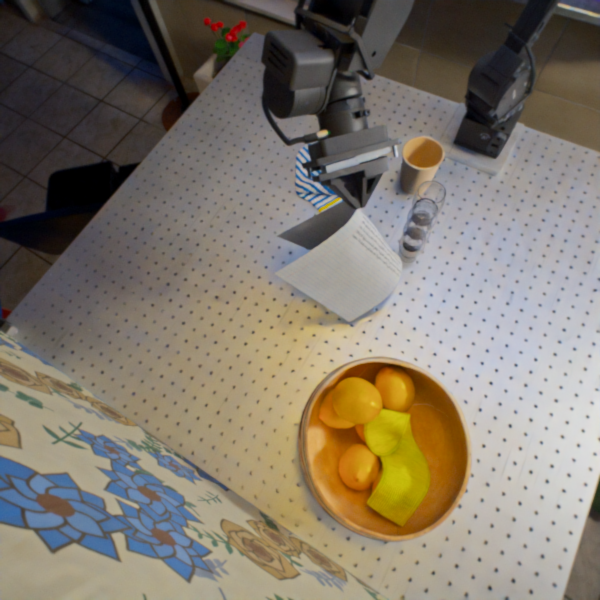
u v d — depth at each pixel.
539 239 0.752
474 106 0.757
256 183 0.846
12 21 2.585
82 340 0.745
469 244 0.759
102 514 0.303
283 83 0.385
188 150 0.892
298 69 0.367
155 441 0.634
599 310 0.694
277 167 0.858
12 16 2.605
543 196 0.787
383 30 0.375
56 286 0.785
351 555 0.584
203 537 0.377
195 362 0.709
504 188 0.800
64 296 0.776
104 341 0.735
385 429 0.561
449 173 0.822
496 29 1.205
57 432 0.413
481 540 0.580
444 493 0.543
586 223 0.758
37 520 0.247
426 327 0.704
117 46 2.423
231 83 0.962
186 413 0.676
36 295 0.781
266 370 0.695
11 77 2.385
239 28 1.571
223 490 0.593
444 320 0.706
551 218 0.767
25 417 0.400
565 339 0.679
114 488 0.363
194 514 0.422
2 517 0.230
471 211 0.785
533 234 0.757
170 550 0.313
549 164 0.814
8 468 0.286
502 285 0.723
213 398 0.683
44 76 2.369
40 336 0.748
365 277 0.603
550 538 0.575
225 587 0.309
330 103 0.472
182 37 2.012
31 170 2.104
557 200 0.781
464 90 1.425
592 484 0.596
